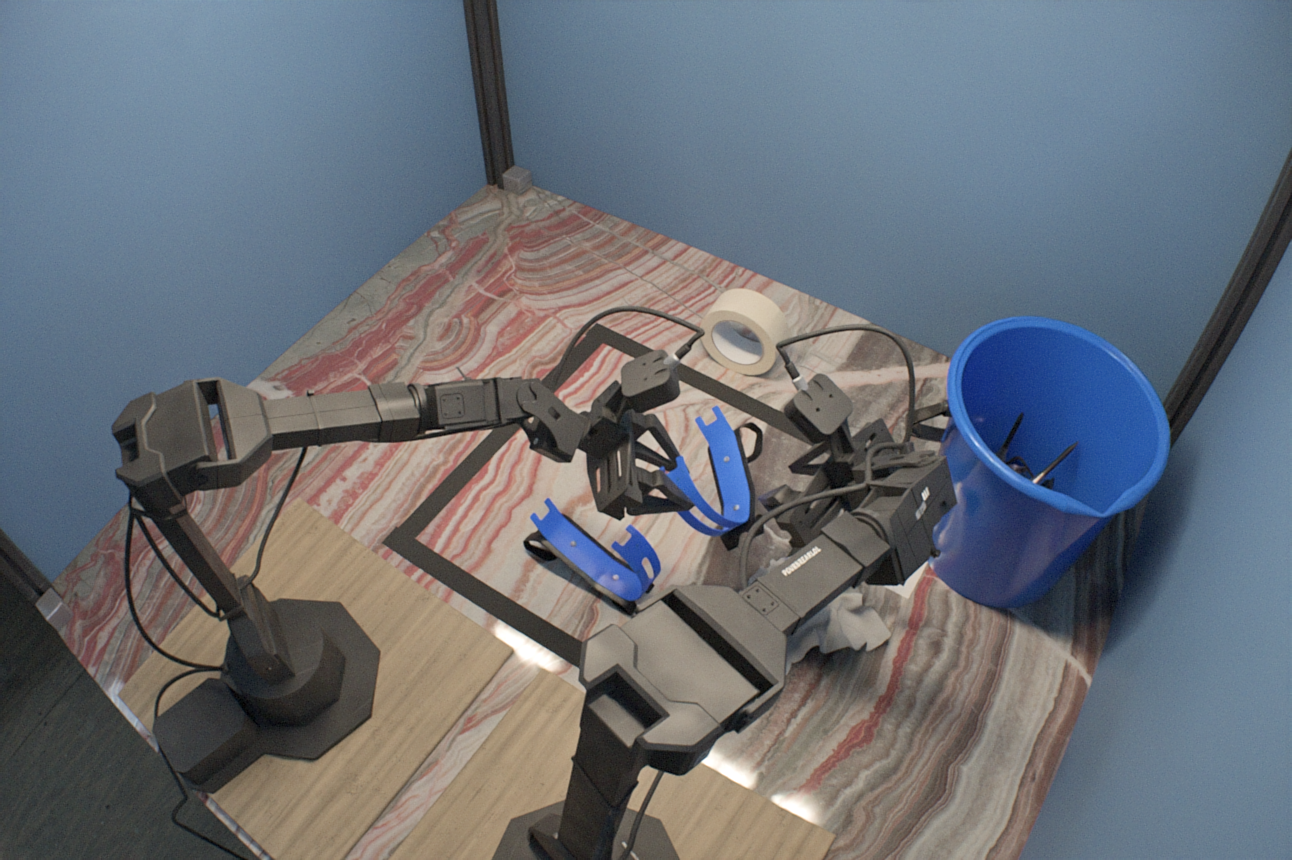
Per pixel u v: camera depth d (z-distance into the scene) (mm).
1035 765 876
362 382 1251
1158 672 696
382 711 920
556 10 1238
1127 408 925
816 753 902
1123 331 1058
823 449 865
